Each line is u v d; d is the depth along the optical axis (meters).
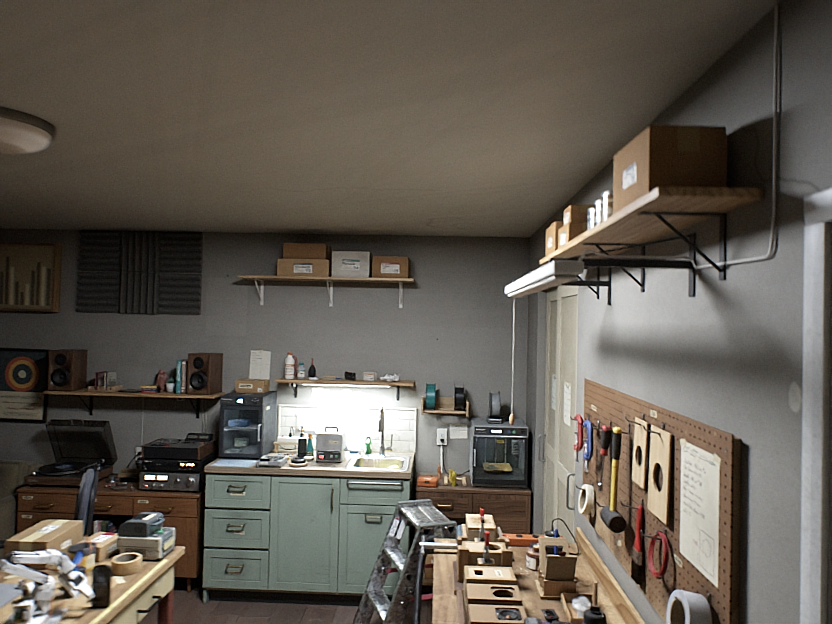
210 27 1.279
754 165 1.207
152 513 2.415
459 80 1.528
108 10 1.217
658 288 1.721
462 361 4.247
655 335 1.737
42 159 2.402
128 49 1.393
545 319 3.814
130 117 1.870
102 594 1.927
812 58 1.024
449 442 4.239
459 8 1.179
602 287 2.313
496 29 1.260
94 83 1.602
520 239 4.248
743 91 1.258
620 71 1.453
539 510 3.793
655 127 1.279
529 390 4.091
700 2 1.138
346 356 4.278
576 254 2.149
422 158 2.263
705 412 1.403
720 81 1.363
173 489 3.882
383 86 1.578
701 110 1.460
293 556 3.708
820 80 1.001
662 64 1.409
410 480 3.764
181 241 4.293
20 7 1.213
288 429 4.278
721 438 1.268
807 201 1.007
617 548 1.969
